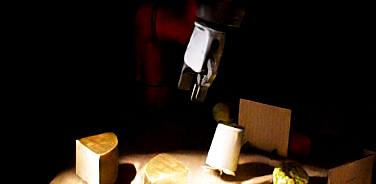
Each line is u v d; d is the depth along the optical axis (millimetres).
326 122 2005
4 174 3417
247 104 1770
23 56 4323
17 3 4132
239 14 1406
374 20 3850
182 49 4606
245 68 4003
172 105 2051
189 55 1448
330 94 2209
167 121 1976
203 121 1990
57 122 4057
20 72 4286
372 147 1753
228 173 1642
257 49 4017
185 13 1811
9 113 4147
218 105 1952
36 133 3895
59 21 4675
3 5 3920
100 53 4738
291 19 3770
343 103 2165
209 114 2043
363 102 2171
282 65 4094
